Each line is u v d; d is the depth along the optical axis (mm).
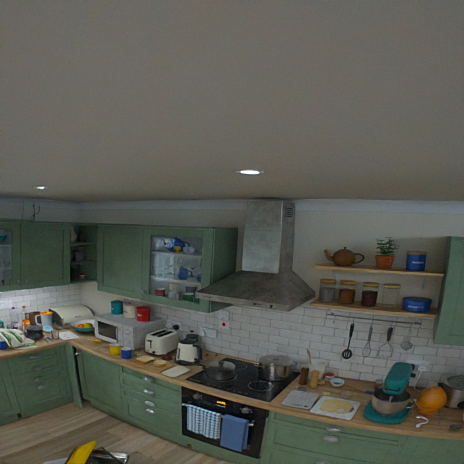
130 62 354
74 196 2542
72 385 2630
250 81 413
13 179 1468
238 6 235
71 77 388
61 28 258
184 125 636
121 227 2682
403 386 1444
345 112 512
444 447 1245
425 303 1739
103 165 1112
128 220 3092
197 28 277
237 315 2526
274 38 293
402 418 1432
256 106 514
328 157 879
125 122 613
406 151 735
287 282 2085
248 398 1816
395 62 316
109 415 2549
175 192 2063
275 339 2372
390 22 235
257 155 904
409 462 1321
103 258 2801
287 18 251
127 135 714
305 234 2290
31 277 2656
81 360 2594
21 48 288
